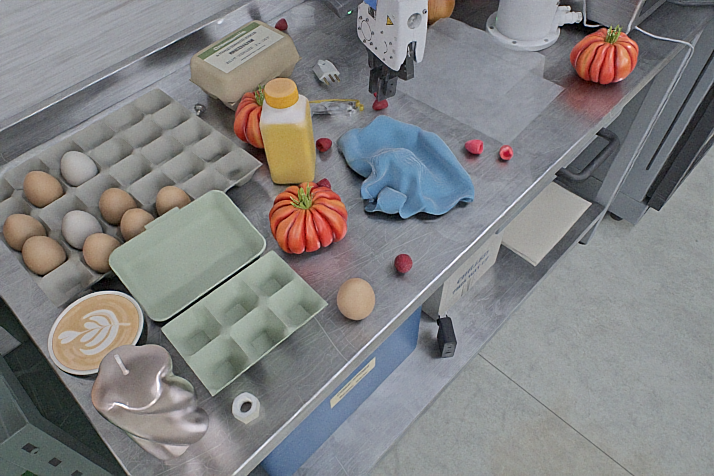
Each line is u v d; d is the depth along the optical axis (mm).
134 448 526
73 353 529
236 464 514
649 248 1718
